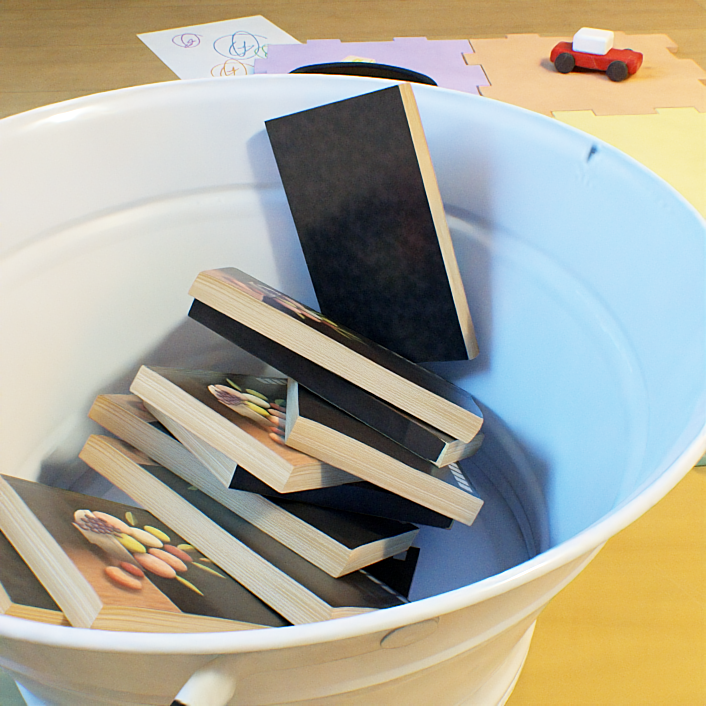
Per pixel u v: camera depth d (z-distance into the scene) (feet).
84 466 2.029
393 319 1.958
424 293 1.890
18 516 1.237
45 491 1.331
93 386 1.984
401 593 1.731
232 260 2.070
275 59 4.237
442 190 1.928
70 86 4.079
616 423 1.499
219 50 4.447
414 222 1.837
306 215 1.973
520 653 1.580
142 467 1.536
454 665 1.148
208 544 1.432
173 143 1.960
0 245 1.786
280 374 2.194
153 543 1.358
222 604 1.262
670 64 4.131
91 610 1.079
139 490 1.526
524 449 1.830
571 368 1.701
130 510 1.460
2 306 1.791
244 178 2.018
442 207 1.846
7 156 1.779
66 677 1.019
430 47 4.351
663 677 1.654
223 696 0.870
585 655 1.692
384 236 1.888
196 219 2.022
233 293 1.636
